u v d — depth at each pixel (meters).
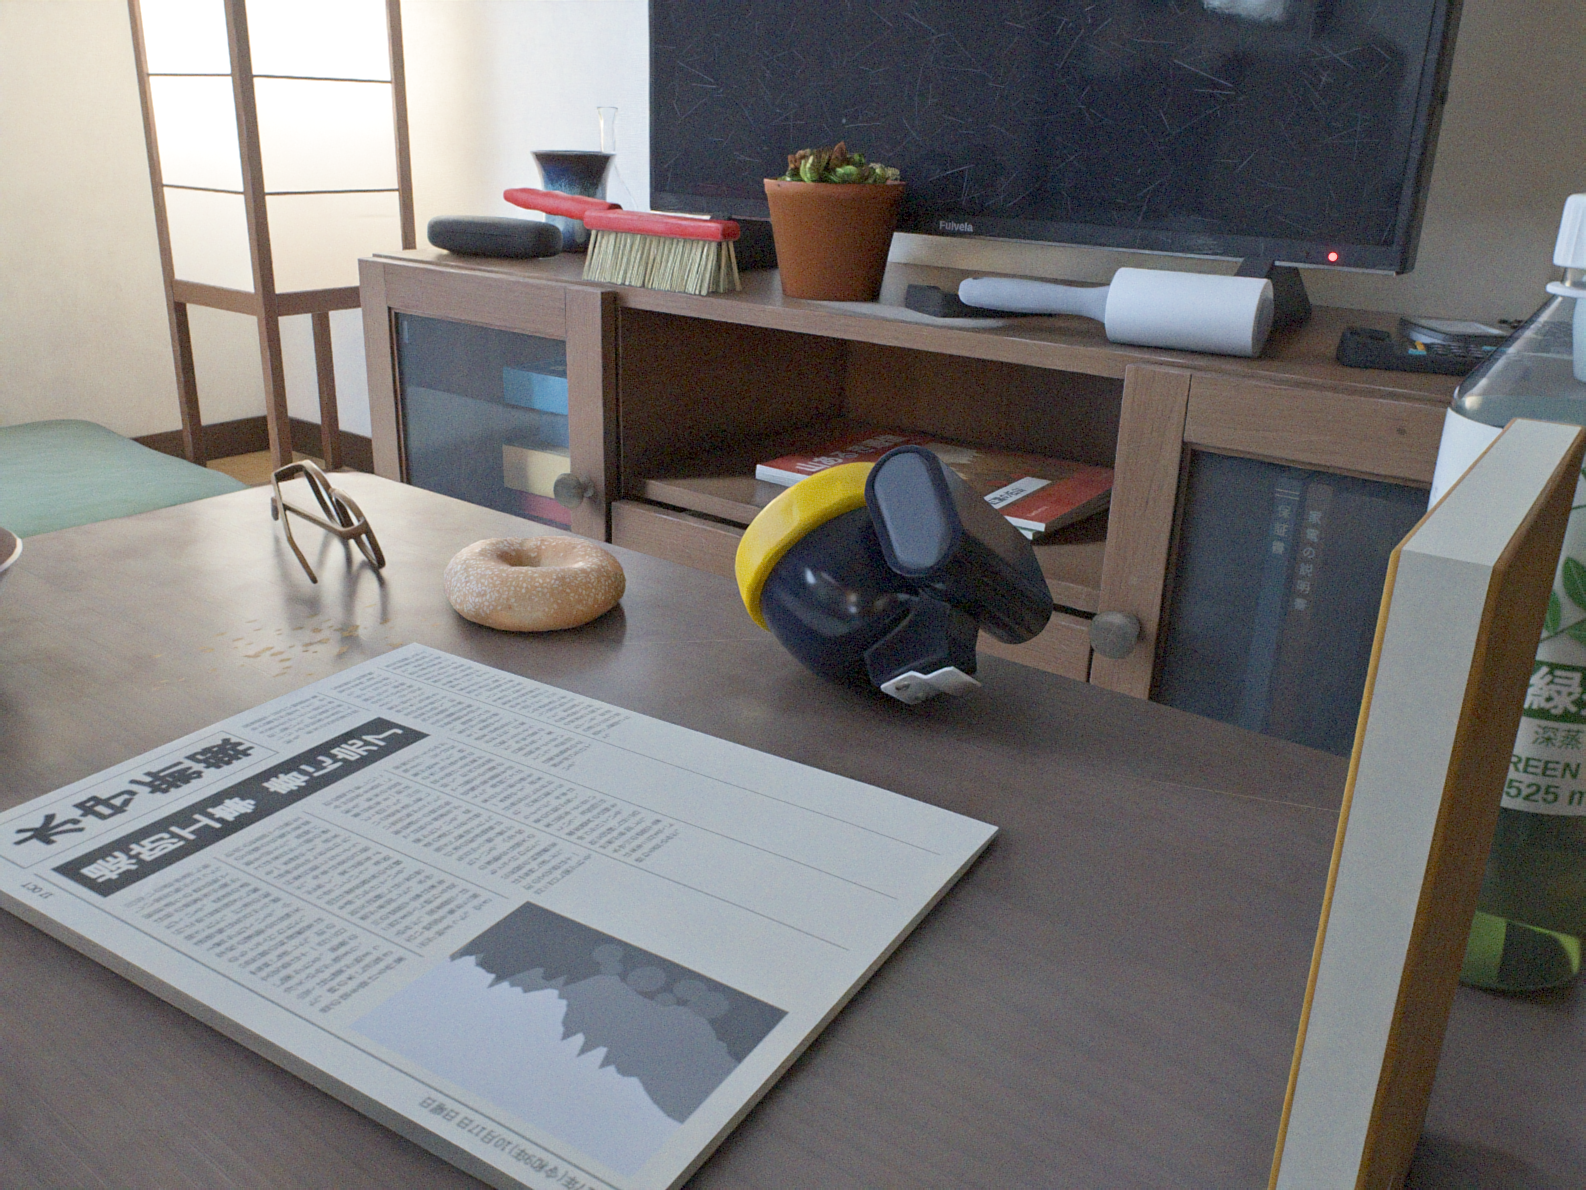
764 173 1.230
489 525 0.749
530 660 0.567
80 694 0.522
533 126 1.707
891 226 1.083
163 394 2.084
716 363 1.285
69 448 1.689
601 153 1.368
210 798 0.433
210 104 1.602
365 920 0.371
